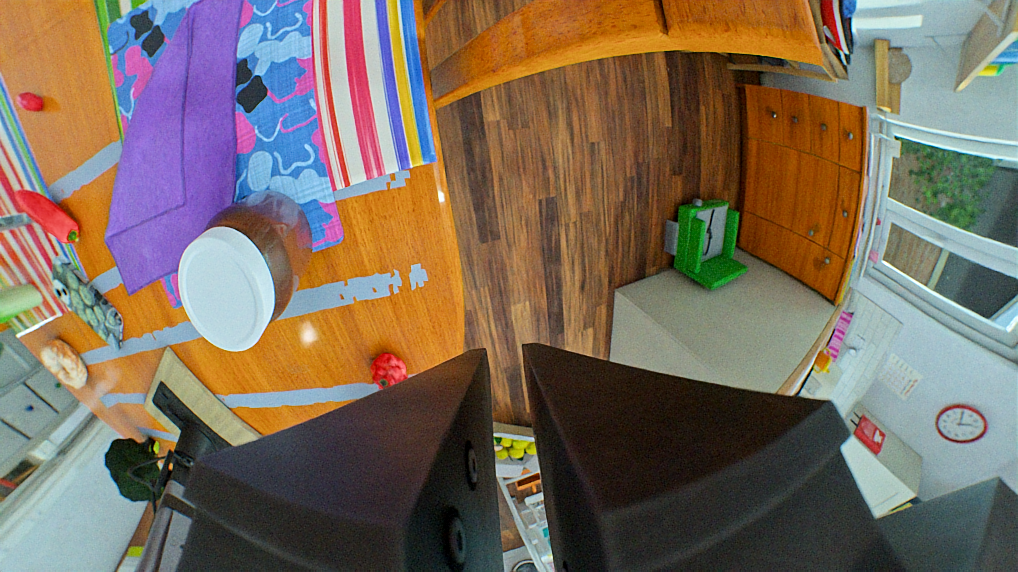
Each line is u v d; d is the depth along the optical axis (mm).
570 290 1310
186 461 152
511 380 1415
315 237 221
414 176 235
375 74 186
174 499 83
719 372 858
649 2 71
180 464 131
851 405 931
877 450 511
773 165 1147
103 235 87
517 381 1432
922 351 419
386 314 275
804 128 857
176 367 179
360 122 199
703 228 1168
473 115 890
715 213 1257
